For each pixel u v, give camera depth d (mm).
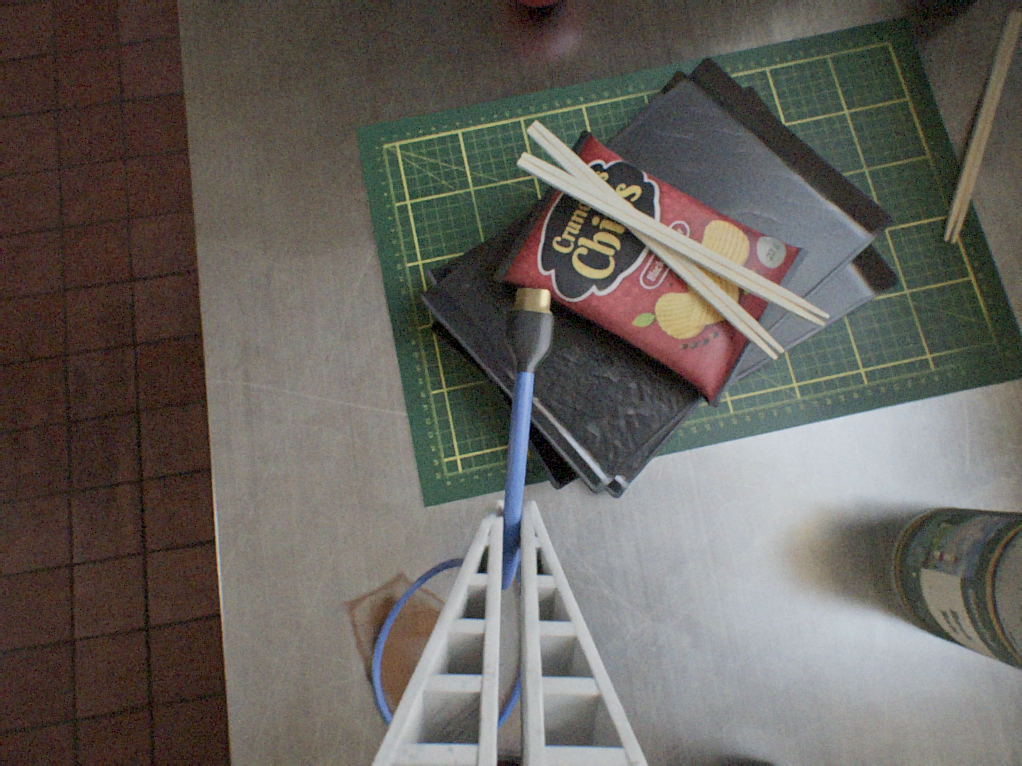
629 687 401
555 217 386
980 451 425
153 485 1318
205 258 456
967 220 452
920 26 483
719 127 435
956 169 459
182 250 1410
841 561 414
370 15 490
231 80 481
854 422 430
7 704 1246
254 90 479
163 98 1478
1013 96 472
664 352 373
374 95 478
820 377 432
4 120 1473
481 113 471
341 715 400
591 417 393
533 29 486
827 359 435
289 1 493
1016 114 469
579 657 130
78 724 1239
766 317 384
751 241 373
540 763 106
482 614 149
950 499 420
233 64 483
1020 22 483
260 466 429
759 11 487
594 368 400
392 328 442
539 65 481
